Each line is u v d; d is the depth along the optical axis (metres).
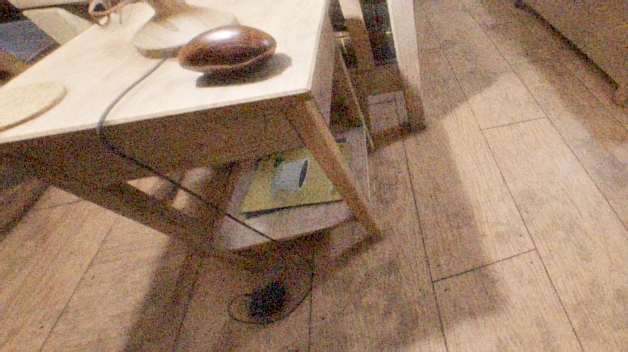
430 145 1.009
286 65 0.344
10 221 0.689
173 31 0.342
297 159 0.737
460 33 1.637
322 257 0.712
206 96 0.295
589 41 1.307
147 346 0.548
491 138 1.048
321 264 0.700
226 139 0.347
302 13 0.457
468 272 0.709
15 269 0.628
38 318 0.563
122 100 0.285
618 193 0.901
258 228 0.603
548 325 0.630
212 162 0.368
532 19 1.843
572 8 1.372
